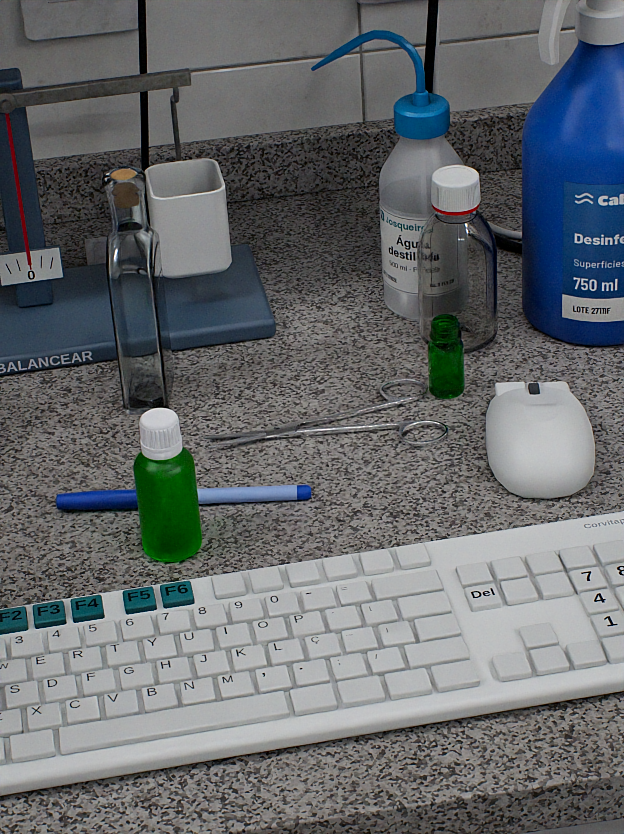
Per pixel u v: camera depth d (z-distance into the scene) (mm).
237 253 1384
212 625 1048
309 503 1160
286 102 1460
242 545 1131
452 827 965
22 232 1307
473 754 980
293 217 1454
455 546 1097
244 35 1427
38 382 1286
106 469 1201
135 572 1115
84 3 1386
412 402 1242
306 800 960
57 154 1455
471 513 1144
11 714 997
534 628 1029
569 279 1259
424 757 980
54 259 1321
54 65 1419
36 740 980
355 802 957
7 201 1294
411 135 1263
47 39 1397
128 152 1454
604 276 1251
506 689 998
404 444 1205
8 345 1299
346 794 962
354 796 960
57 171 1443
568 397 1191
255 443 1215
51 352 1291
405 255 1298
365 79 1459
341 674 1008
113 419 1245
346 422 1228
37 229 1308
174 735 982
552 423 1155
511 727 994
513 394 1200
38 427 1243
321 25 1432
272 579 1075
